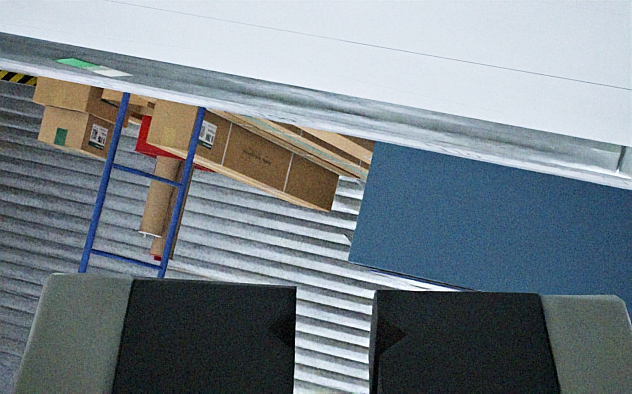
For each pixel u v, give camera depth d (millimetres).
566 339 102
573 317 104
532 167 893
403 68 641
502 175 3940
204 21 642
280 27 616
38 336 99
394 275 4072
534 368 99
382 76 672
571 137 832
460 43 564
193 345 99
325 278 9017
